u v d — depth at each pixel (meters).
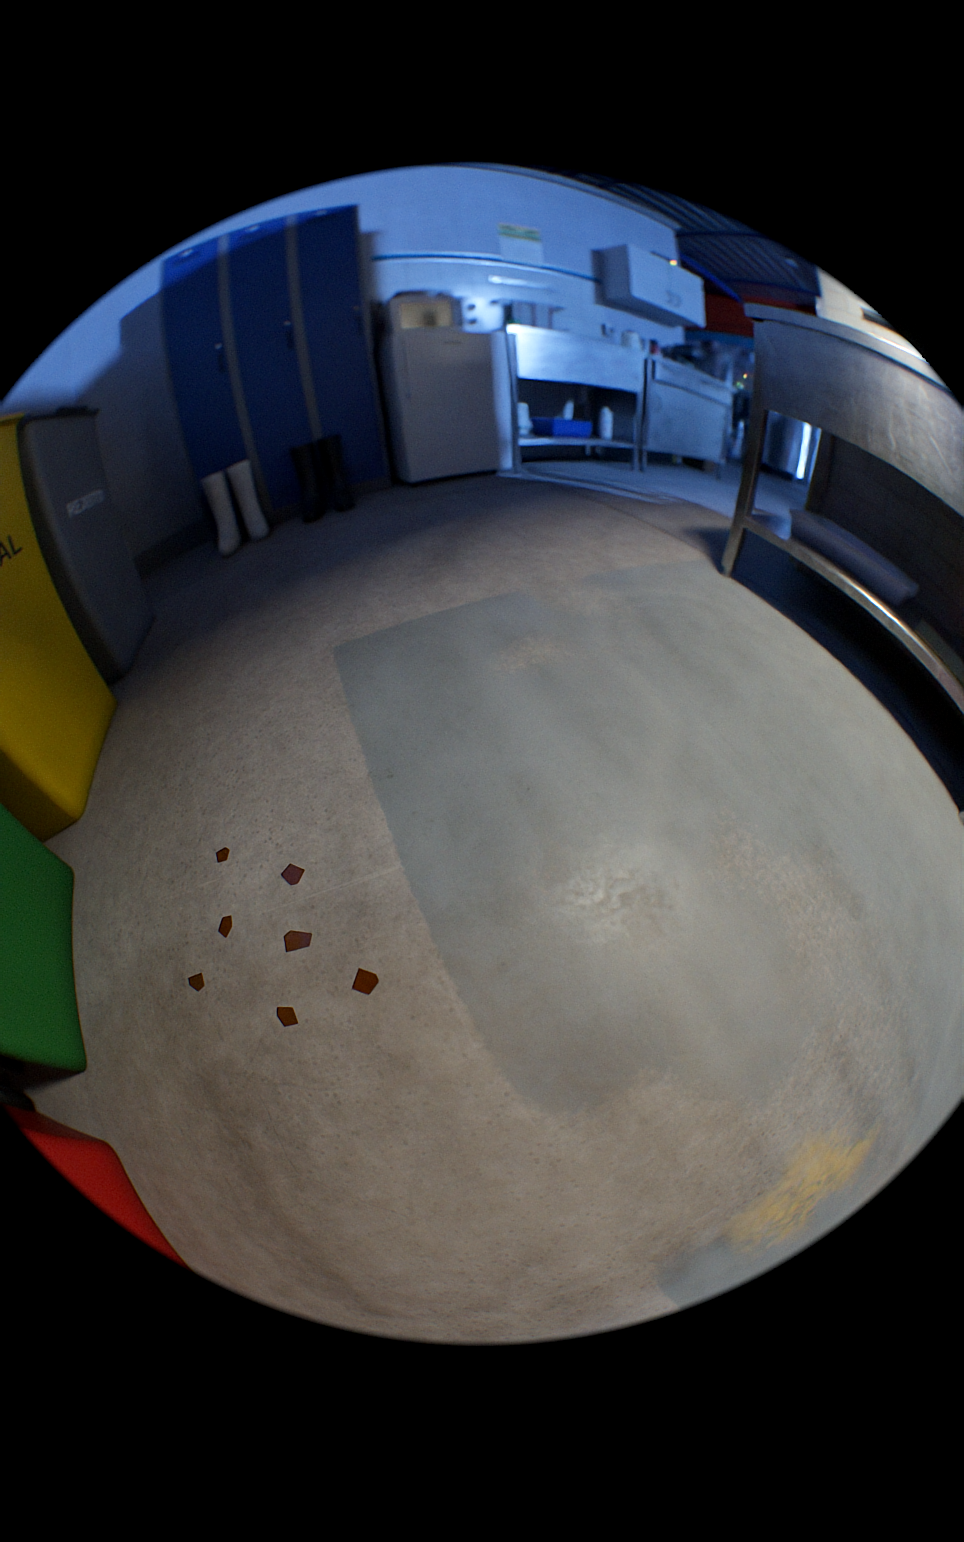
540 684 0.581
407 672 0.618
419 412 1.209
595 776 0.472
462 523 1.091
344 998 0.320
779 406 0.371
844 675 0.584
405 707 0.567
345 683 0.614
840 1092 0.152
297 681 0.631
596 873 0.394
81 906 0.351
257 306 0.512
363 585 0.845
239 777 0.504
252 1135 0.200
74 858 0.406
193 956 0.334
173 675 0.709
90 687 0.557
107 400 0.540
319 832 0.444
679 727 0.513
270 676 0.650
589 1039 0.284
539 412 1.816
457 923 0.370
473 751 0.508
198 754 0.540
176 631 0.863
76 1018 0.219
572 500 1.261
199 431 0.908
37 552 0.300
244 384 0.843
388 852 0.425
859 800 0.399
